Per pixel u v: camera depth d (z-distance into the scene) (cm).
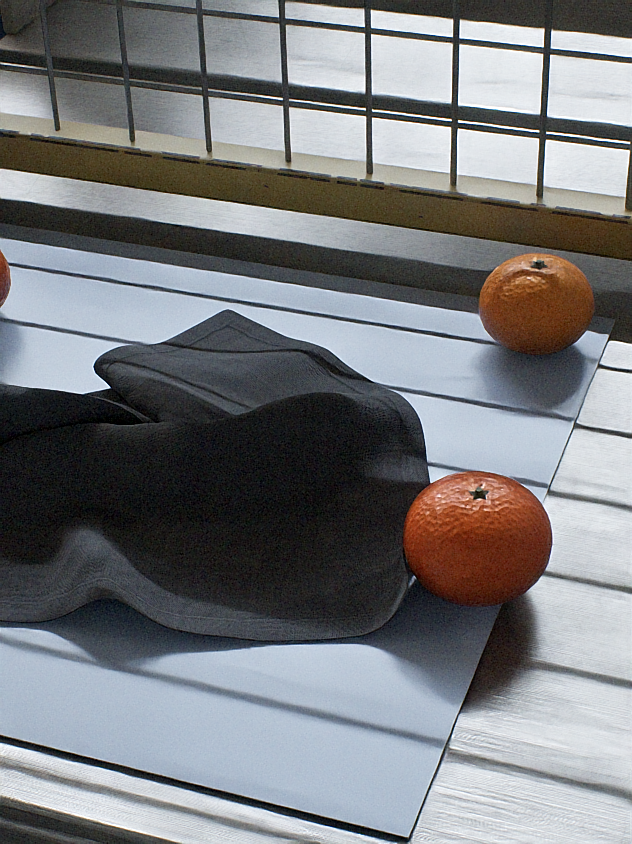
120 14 90.1
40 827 62.3
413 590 69.9
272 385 81.1
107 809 61.2
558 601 69.4
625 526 73.1
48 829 62.2
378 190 89.6
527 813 60.5
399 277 90.1
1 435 74.4
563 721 64.0
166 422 73.4
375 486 75.3
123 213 96.6
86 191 98.8
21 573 71.3
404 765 62.3
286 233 94.2
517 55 112.2
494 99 107.0
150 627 68.6
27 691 65.9
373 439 76.8
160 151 93.2
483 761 62.6
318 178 90.5
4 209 97.4
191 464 73.0
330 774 62.0
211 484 73.6
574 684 65.6
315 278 89.9
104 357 82.1
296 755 62.8
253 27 117.2
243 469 74.2
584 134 104.8
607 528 73.0
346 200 90.6
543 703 64.8
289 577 70.6
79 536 71.2
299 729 63.9
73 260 92.2
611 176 98.4
